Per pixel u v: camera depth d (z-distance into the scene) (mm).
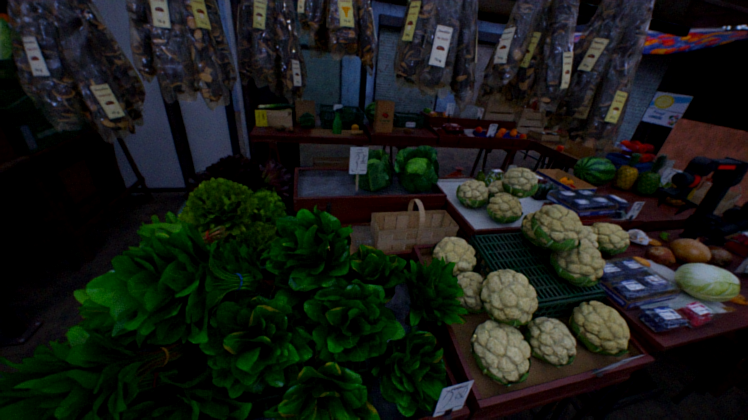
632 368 885
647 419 1496
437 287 843
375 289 737
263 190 1209
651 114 4986
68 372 422
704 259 1256
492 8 4007
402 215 1353
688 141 3788
